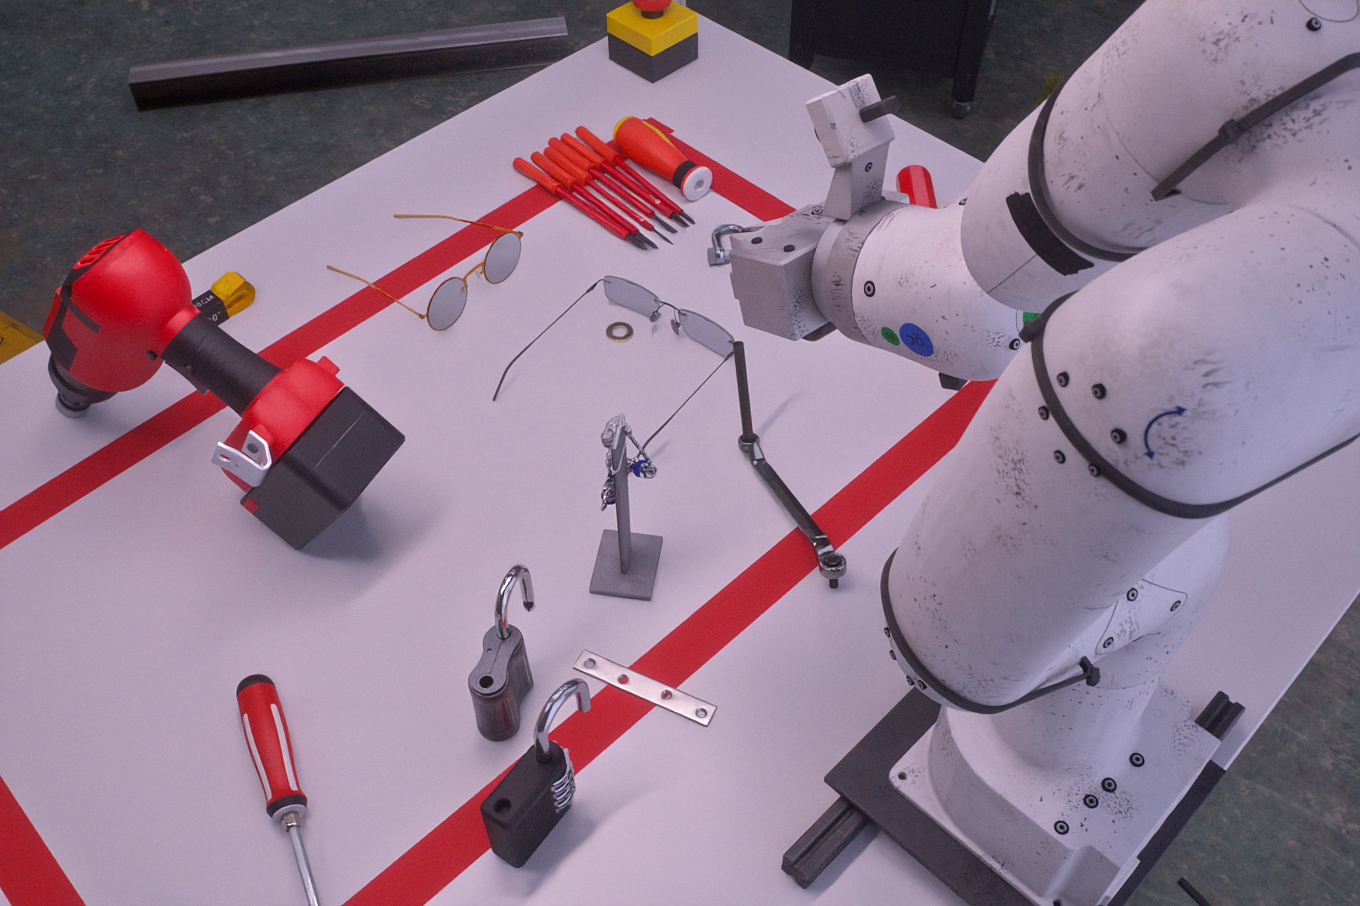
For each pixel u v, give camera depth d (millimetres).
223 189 2649
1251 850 1707
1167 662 608
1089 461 365
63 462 965
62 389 917
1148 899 1664
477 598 884
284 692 836
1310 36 380
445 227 1145
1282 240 359
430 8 3114
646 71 1287
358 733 816
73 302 798
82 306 795
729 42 1344
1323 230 362
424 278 1100
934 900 745
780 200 1169
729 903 744
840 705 830
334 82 2872
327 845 767
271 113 2827
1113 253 480
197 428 988
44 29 3076
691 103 1270
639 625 870
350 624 870
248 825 775
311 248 1127
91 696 833
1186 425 344
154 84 2790
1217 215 456
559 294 1087
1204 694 833
